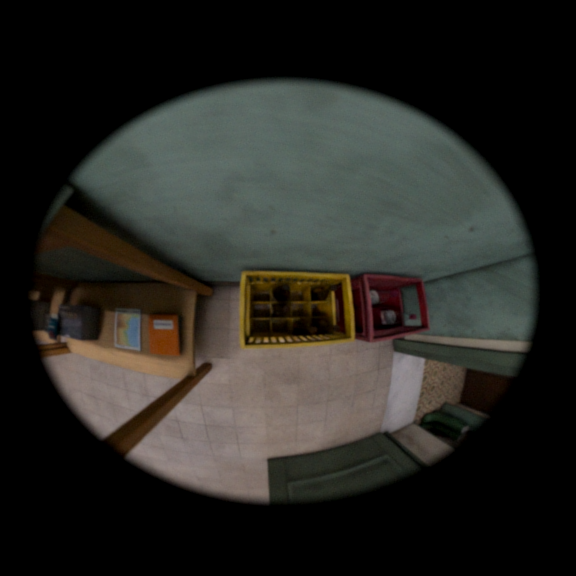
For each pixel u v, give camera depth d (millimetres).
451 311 473
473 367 305
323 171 120
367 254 353
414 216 172
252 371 688
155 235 229
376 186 131
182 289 552
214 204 173
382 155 85
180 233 239
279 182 141
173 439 465
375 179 120
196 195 148
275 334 646
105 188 86
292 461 488
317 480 325
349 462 425
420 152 67
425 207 145
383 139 67
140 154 66
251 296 667
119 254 181
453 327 450
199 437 508
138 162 74
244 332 430
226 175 123
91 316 394
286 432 601
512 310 205
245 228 246
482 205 95
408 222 192
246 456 505
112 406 438
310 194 161
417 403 742
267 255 380
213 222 218
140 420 161
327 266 467
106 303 464
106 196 99
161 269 322
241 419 595
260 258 401
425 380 804
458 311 436
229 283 711
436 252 285
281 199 173
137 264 234
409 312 747
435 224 177
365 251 335
